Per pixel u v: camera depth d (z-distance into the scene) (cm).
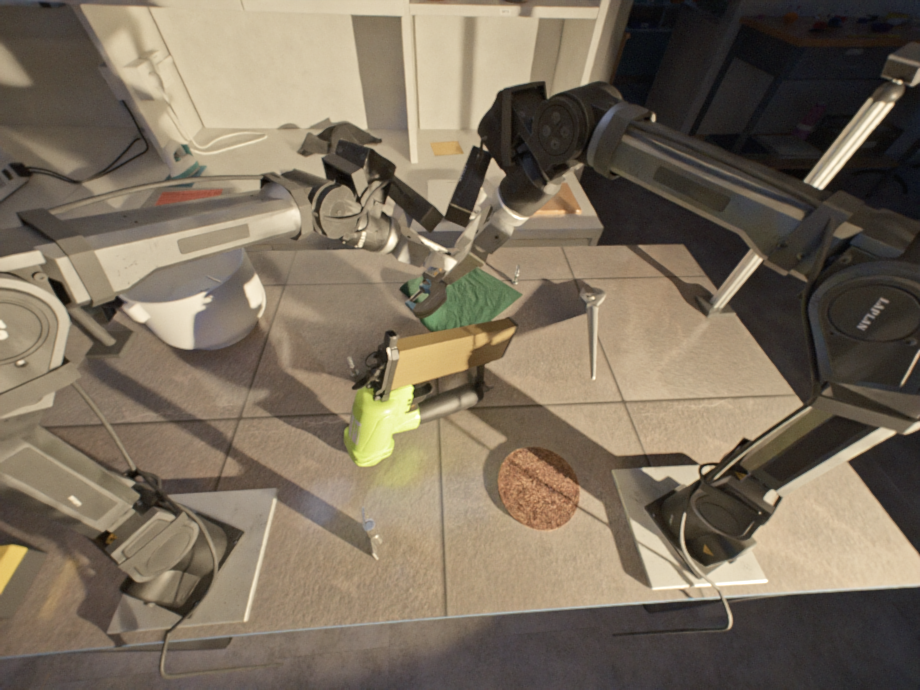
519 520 53.1
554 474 57.3
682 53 276.5
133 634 44.4
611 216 248.3
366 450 52.0
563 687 100.4
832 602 114.7
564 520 53.3
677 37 281.3
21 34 119.6
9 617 44.9
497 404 65.5
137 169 121.4
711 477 39.4
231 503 53.0
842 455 31.1
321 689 98.8
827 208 24.3
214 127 143.1
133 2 93.4
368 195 45.1
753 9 226.9
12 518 52.0
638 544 51.2
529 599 47.6
